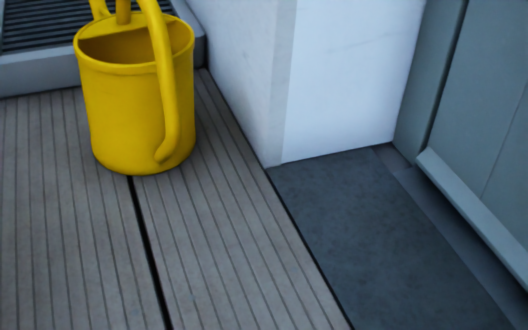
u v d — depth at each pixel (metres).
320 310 0.421
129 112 0.486
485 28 0.433
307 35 0.477
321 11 0.466
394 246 0.479
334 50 0.498
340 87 0.530
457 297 0.437
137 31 0.556
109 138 0.510
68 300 0.413
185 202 0.509
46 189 0.512
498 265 0.463
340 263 0.460
